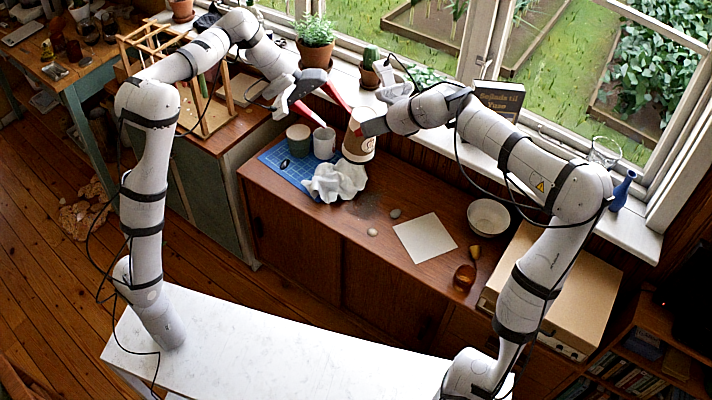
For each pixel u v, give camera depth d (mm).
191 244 2291
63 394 1717
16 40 1952
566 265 728
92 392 1744
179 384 1115
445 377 942
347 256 1579
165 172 858
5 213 2362
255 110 1732
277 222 1688
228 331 1225
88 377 1788
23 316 1944
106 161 2321
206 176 1785
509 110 1282
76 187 2516
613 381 1512
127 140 2367
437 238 1442
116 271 961
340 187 1548
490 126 772
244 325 1239
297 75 1095
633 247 1143
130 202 839
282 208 1598
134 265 908
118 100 757
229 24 963
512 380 1147
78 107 1838
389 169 1632
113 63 1909
